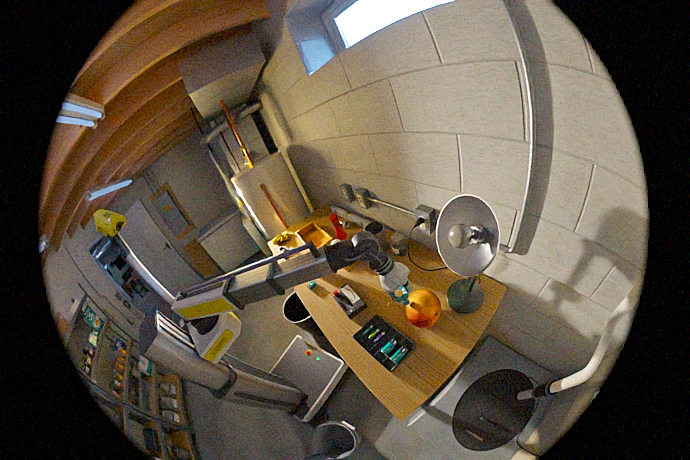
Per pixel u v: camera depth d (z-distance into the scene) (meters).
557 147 0.203
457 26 0.209
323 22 0.650
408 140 0.602
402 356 0.486
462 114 0.383
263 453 0.589
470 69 0.277
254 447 0.633
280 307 1.954
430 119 0.477
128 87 0.400
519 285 0.474
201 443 0.514
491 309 0.492
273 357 1.443
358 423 0.805
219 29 0.469
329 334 0.667
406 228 0.936
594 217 0.156
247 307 2.091
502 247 0.477
